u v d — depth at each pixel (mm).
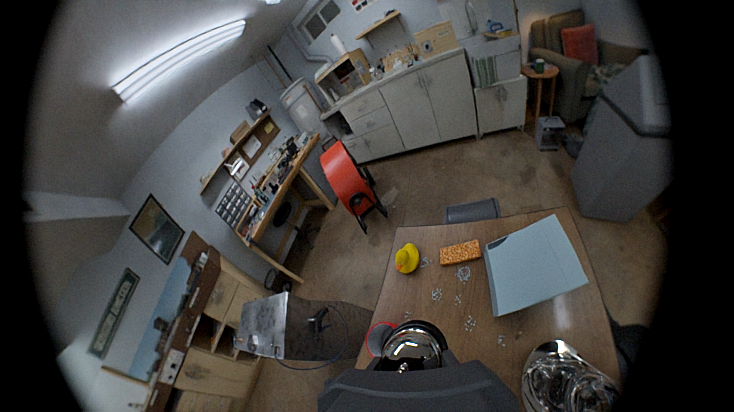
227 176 1557
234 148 1570
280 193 1495
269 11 1014
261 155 1987
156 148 763
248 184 1794
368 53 1671
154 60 308
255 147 1896
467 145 1314
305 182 2011
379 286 1083
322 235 1916
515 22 534
